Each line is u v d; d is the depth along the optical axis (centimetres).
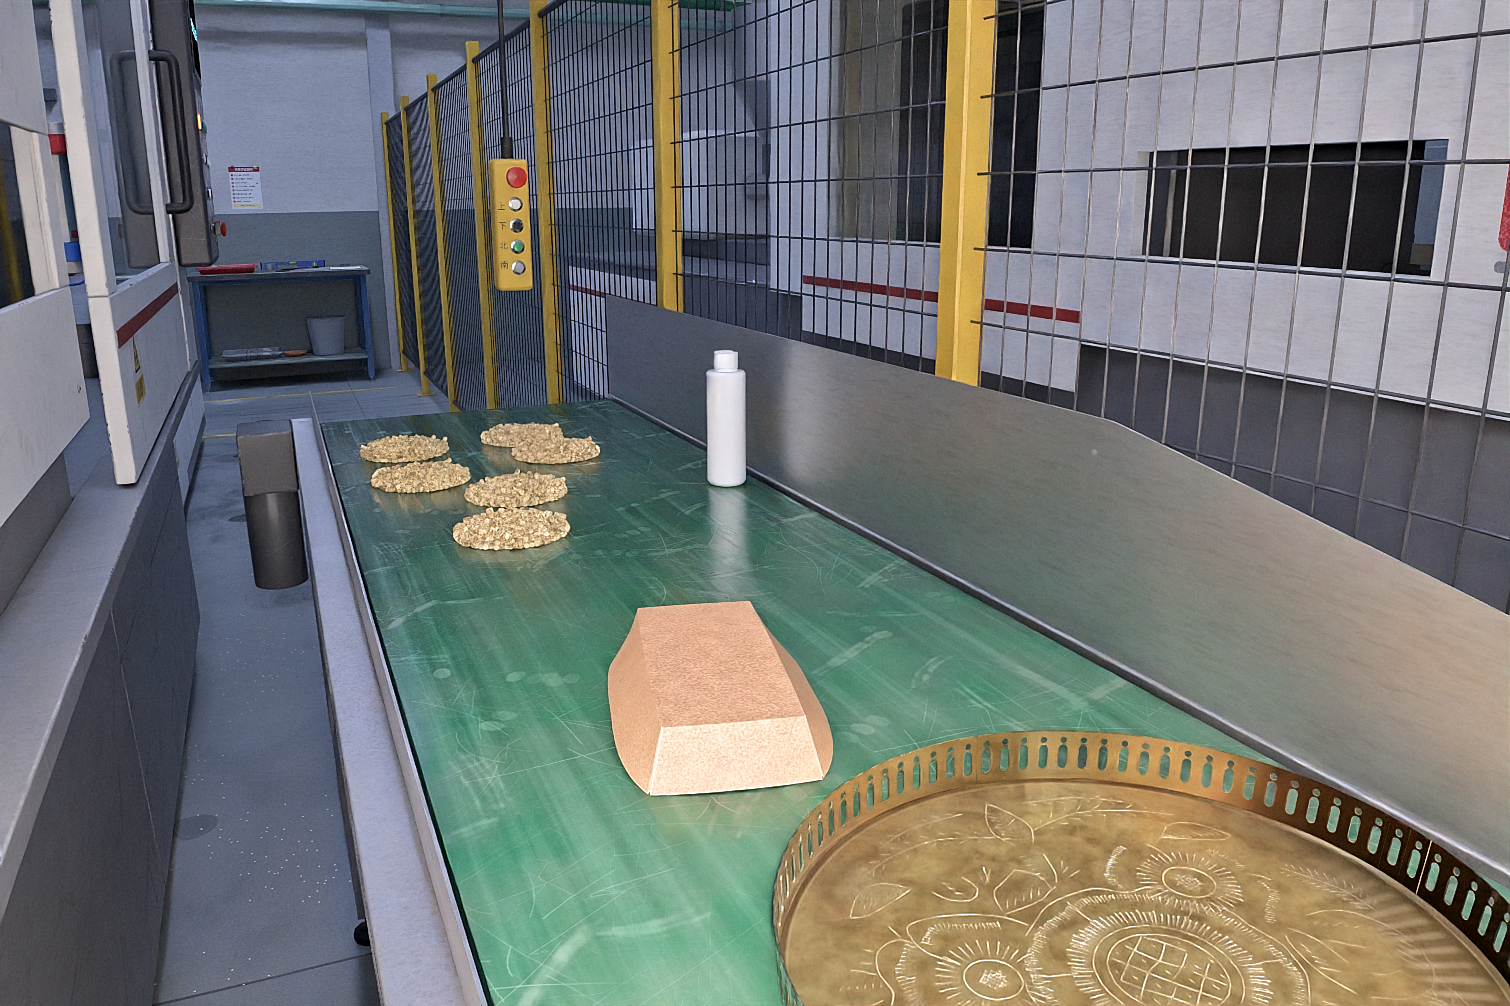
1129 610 80.1
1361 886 54.5
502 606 94.9
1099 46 118.9
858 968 49.3
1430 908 52.3
